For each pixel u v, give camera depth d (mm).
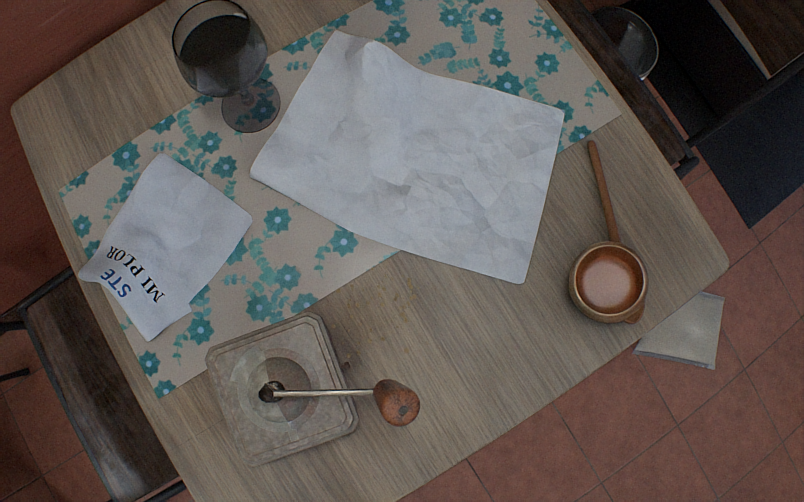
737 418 1332
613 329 632
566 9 1015
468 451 612
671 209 654
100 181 663
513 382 624
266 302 638
